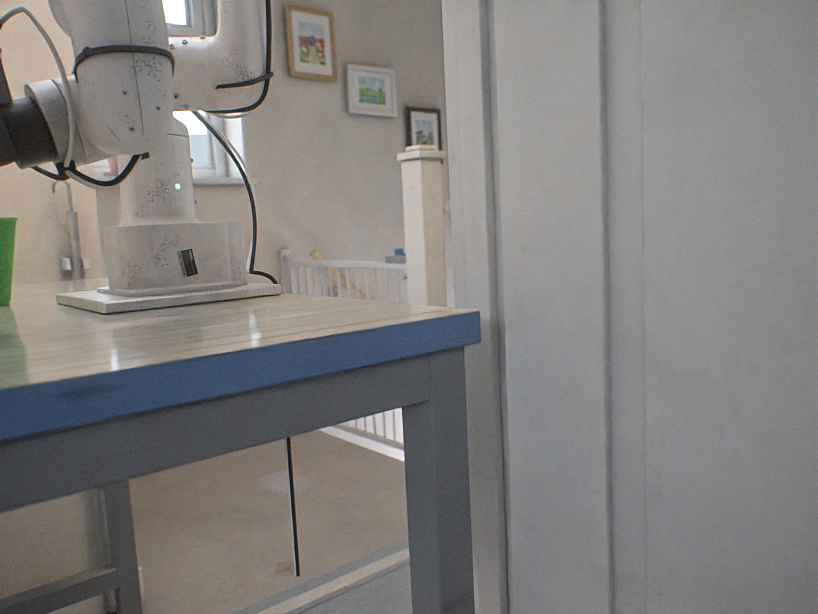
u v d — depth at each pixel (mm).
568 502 580
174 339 484
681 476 501
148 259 739
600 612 567
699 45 455
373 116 3292
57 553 1507
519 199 584
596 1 506
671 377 498
